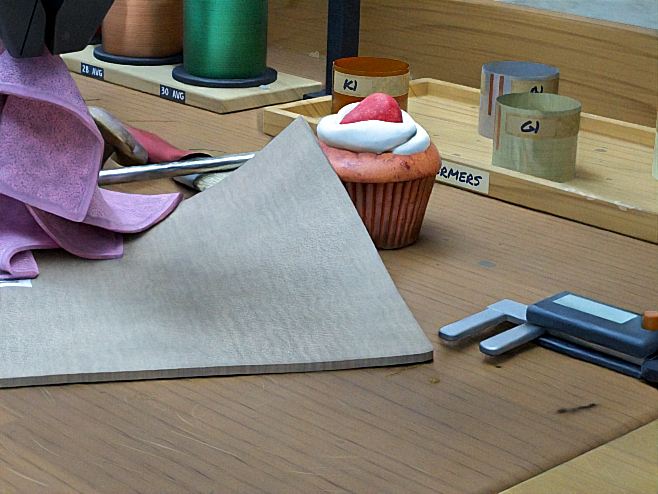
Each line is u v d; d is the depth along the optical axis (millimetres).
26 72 712
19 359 639
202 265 757
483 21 1174
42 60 714
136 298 713
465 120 1076
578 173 950
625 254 817
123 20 1186
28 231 780
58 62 719
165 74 1161
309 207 779
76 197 733
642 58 1076
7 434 581
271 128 1036
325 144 804
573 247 826
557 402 627
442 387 638
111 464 560
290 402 618
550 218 876
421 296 744
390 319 690
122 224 784
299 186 790
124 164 931
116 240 785
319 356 654
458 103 1126
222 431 590
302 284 729
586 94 1117
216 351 654
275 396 623
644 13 1103
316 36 1310
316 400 621
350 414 609
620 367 658
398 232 806
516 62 1053
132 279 738
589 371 660
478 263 795
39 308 696
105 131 900
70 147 733
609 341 659
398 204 796
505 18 1157
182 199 888
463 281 767
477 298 744
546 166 920
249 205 801
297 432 591
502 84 1010
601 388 643
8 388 622
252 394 624
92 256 763
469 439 591
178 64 1199
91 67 1194
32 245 745
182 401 615
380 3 1248
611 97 1102
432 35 1214
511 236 841
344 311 700
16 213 789
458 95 1126
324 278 731
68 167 733
